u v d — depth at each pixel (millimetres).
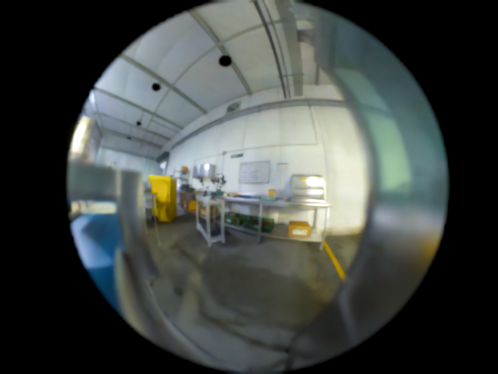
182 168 3425
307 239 1349
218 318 249
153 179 1583
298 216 2087
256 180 2540
